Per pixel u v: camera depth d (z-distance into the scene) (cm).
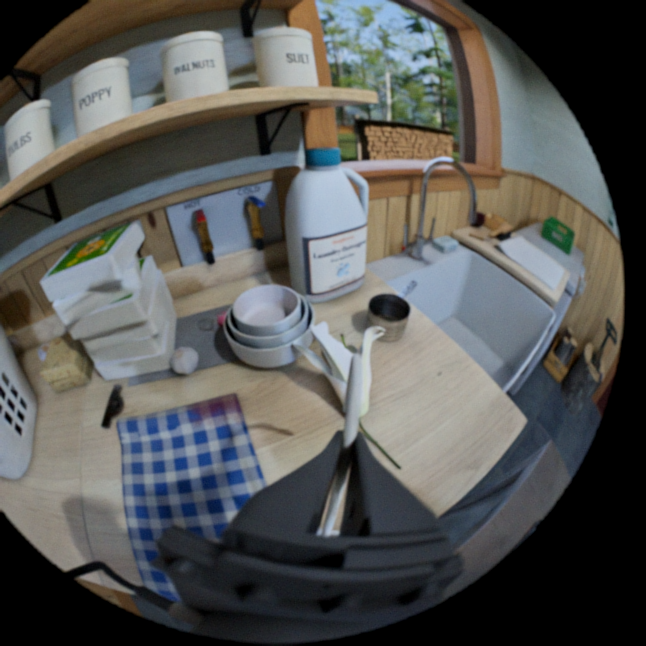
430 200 78.4
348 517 7.2
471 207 51.4
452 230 91.2
